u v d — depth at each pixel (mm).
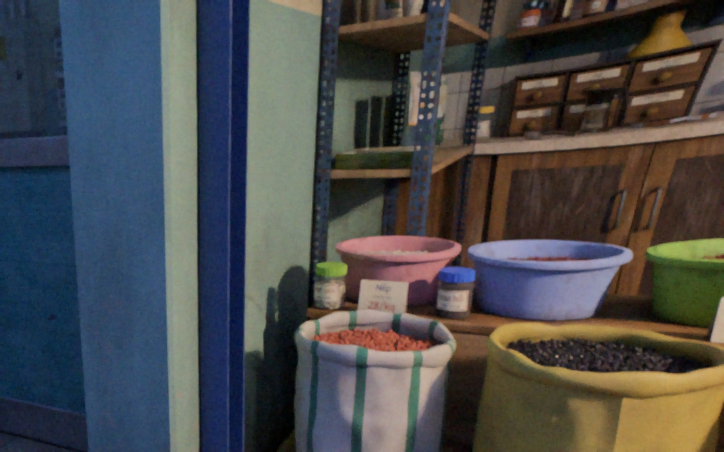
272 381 1830
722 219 2297
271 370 1812
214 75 1113
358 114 2228
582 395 1093
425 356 1246
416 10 1752
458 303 1447
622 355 1229
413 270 1530
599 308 1424
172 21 1044
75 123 1164
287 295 1847
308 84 1772
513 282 1414
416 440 1298
